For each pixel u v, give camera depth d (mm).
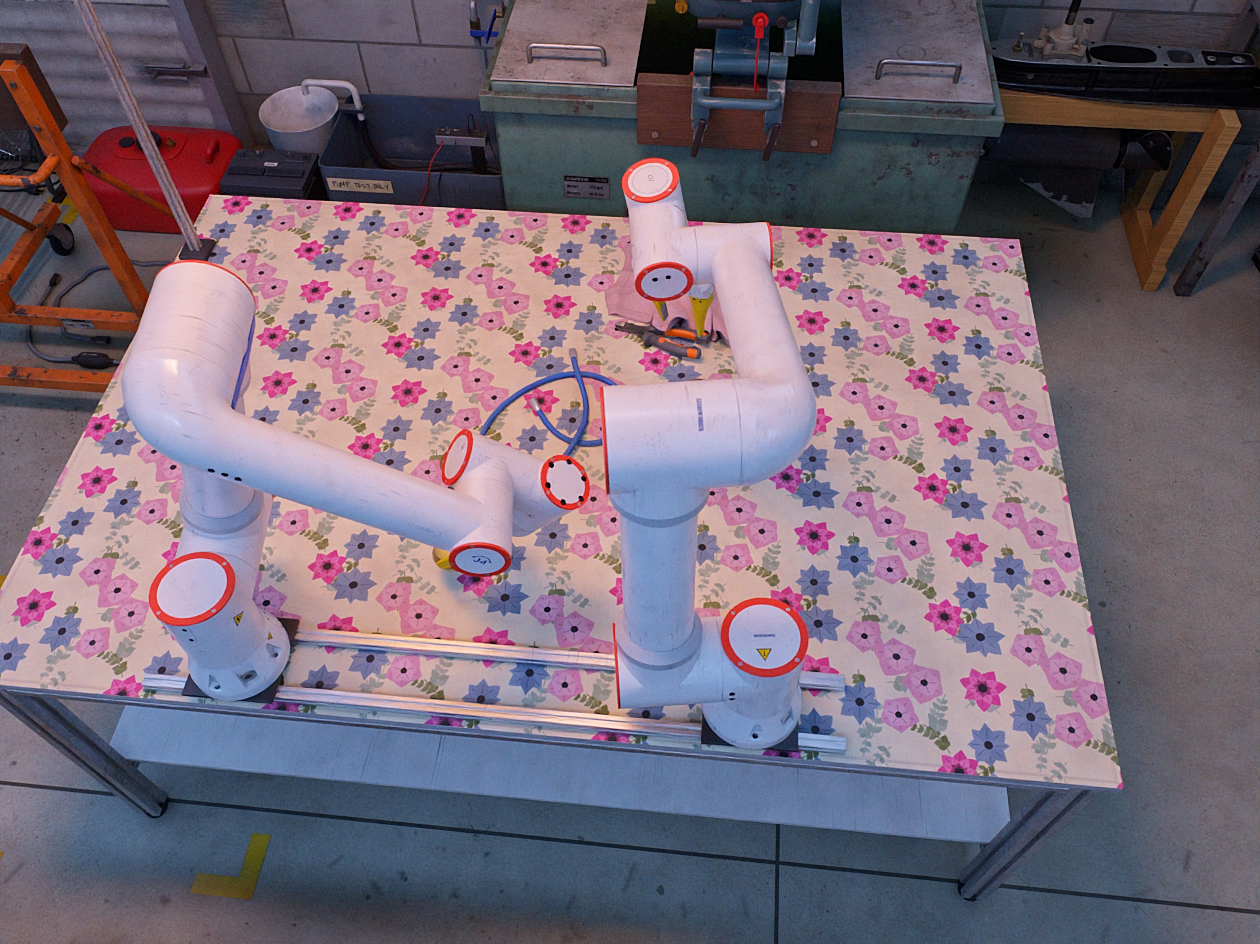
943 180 2231
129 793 2022
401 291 2077
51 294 3109
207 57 3166
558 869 2082
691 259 1349
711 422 1027
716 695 1346
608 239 2162
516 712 1515
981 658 1575
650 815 2145
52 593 1668
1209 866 2067
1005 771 1470
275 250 2157
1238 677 2310
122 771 2001
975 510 1739
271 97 3272
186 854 2111
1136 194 3142
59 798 2184
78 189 2429
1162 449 2696
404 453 1829
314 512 1756
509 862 2092
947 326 1997
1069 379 2846
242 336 1189
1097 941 1987
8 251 3228
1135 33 2896
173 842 2126
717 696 1347
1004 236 3201
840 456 1811
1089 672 1559
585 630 1614
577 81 2136
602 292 2067
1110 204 3286
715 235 1352
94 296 3101
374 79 3277
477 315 2033
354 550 1709
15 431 2790
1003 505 1744
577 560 1691
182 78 3206
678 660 1291
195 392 1095
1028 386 1902
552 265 2117
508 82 2150
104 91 3309
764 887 2056
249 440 1123
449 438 1848
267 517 1541
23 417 2819
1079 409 2782
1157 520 2564
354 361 1964
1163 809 2136
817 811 1911
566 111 2166
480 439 1336
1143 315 2989
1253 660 2334
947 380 1914
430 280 2095
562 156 2285
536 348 1978
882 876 2065
